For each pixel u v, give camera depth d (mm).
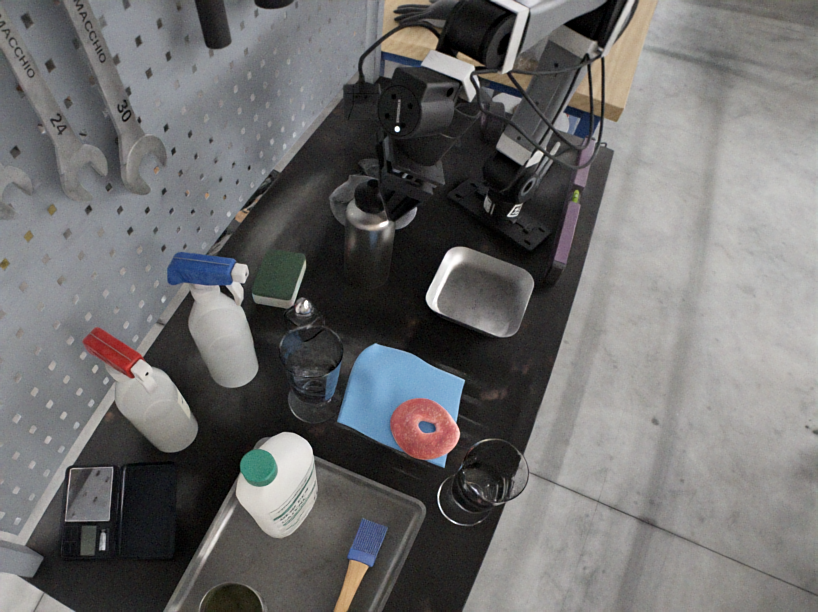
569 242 818
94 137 474
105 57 401
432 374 783
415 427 723
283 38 686
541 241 867
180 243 717
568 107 1097
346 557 687
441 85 463
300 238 880
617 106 1009
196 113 602
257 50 646
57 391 607
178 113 571
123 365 502
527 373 784
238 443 747
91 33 377
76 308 575
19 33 351
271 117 773
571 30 575
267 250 832
